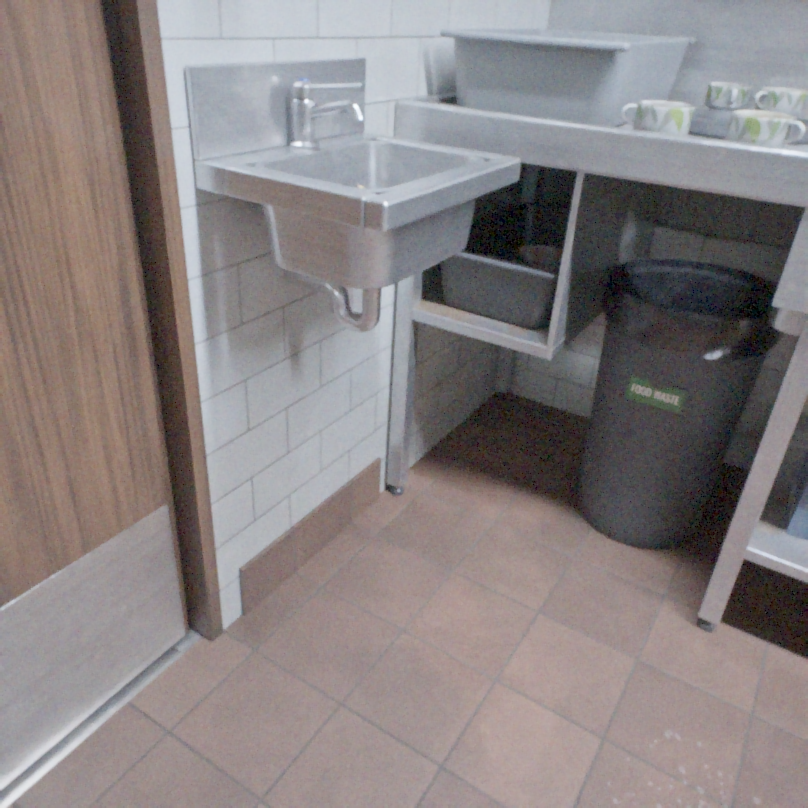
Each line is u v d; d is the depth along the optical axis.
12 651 0.993
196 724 1.176
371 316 1.111
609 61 1.172
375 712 1.212
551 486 1.811
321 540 1.544
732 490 1.841
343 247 0.909
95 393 0.975
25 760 1.079
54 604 1.029
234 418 1.179
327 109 1.009
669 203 1.764
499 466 1.877
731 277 1.562
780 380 1.790
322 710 1.210
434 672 1.289
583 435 2.039
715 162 1.048
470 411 2.098
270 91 1.004
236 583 1.336
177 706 1.203
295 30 1.029
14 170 0.792
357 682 1.262
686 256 1.792
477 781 1.116
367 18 1.156
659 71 1.358
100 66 0.839
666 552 1.614
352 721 1.194
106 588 1.106
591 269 1.404
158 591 1.213
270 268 1.140
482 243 1.632
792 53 1.496
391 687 1.257
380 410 1.612
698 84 1.606
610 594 1.487
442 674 1.287
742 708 1.264
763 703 1.276
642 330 1.371
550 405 2.178
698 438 1.452
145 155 0.899
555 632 1.388
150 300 1.013
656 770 1.151
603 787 1.121
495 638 1.366
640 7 1.608
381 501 1.718
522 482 1.819
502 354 2.117
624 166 1.118
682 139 1.061
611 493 1.591
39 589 0.998
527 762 1.149
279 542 1.401
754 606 1.483
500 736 1.186
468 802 1.087
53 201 0.840
